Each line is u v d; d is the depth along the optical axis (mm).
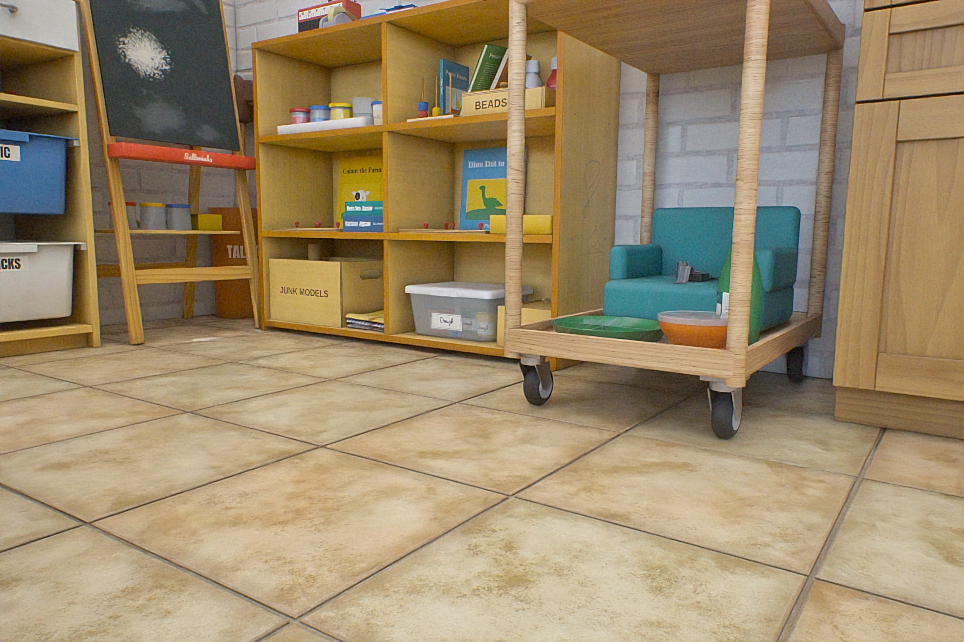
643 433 1129
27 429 1118
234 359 1717
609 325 1386
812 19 1249
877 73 1086
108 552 701
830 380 1550
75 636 559
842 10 1488
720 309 1215
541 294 1955
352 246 2351
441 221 2049
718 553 709
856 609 611
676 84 1695
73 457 984
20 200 1713
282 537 735
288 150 2214
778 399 1367
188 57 2098
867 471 964
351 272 2045
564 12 1212
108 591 627
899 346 1110
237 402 1297
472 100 1698
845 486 903
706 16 1231
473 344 1761
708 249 1578
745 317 1014
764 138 1596
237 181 2217
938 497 874
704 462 987
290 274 2128
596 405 1301
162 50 2032
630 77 1757
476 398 1346
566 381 1507
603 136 1717
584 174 1651
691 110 1679
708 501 845
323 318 2065
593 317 1392
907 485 914
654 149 1691
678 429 1154
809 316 1527
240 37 2575
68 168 1840
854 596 632
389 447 1038
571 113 1575
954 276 1062
